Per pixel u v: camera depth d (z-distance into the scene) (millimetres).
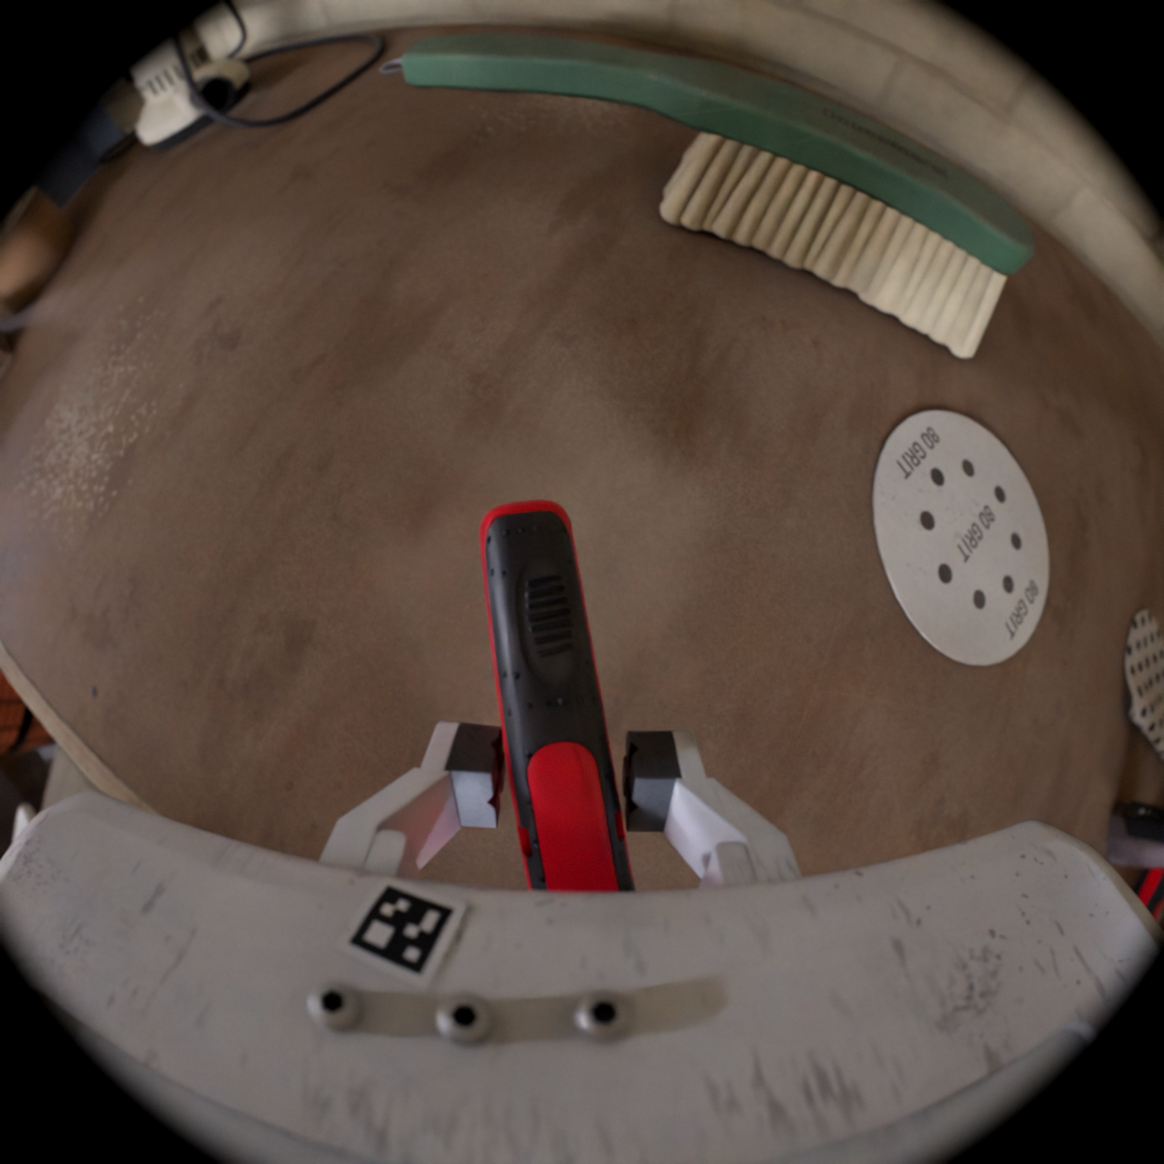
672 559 172
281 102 228
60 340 188
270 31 251
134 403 179
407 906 51
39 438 176
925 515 176
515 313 187
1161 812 119
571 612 98
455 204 199
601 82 139
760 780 160
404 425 178
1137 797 157
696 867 85
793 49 222
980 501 179
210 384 181
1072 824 156
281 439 176
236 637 163
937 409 188
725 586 171
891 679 167
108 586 164
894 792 160
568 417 180
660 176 206
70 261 203
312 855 151
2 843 562
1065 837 51
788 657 168
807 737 163
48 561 164
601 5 231
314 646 164
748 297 193
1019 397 193
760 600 171
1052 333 206
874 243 164
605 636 167
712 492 177
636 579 171
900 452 181
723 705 164
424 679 163
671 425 180
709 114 136
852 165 133
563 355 184
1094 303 219
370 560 169
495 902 54
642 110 219
